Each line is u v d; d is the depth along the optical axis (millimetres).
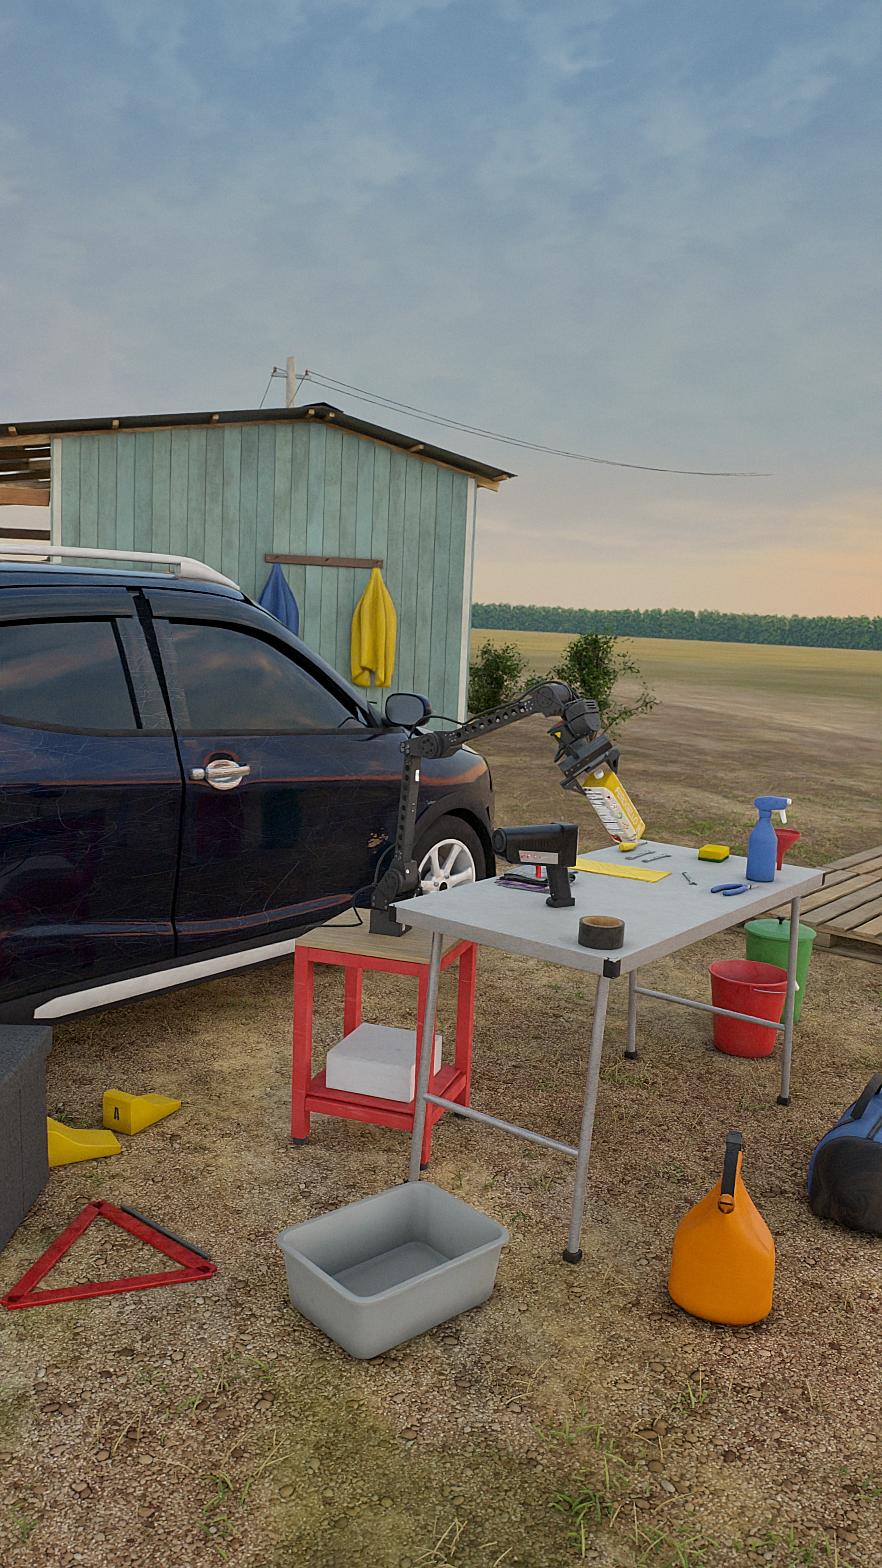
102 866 3318
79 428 8776
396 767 4312
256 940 3862
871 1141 2673
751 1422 1993
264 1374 2074
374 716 4308
